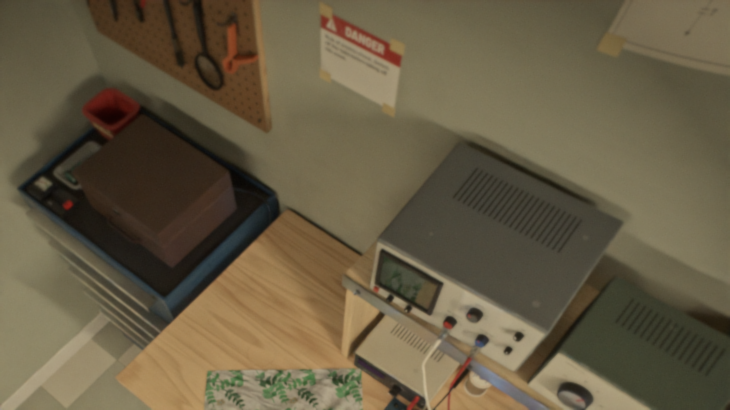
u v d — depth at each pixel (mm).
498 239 845
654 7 671
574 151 849
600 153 825
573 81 773
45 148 1703
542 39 760
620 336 787
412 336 1279
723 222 790
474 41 823
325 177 1330
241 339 1395
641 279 947
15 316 2037
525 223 852
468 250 841
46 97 1604
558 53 760
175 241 1387
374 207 1291
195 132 1583
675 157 764
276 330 1399
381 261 884
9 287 1931
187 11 1170
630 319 795
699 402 746
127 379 1373
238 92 1266
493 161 898
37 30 1479
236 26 1102
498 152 944
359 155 1188
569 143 845
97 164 1410
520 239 842
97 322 2417
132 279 1467
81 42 1587
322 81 1093
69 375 2394
